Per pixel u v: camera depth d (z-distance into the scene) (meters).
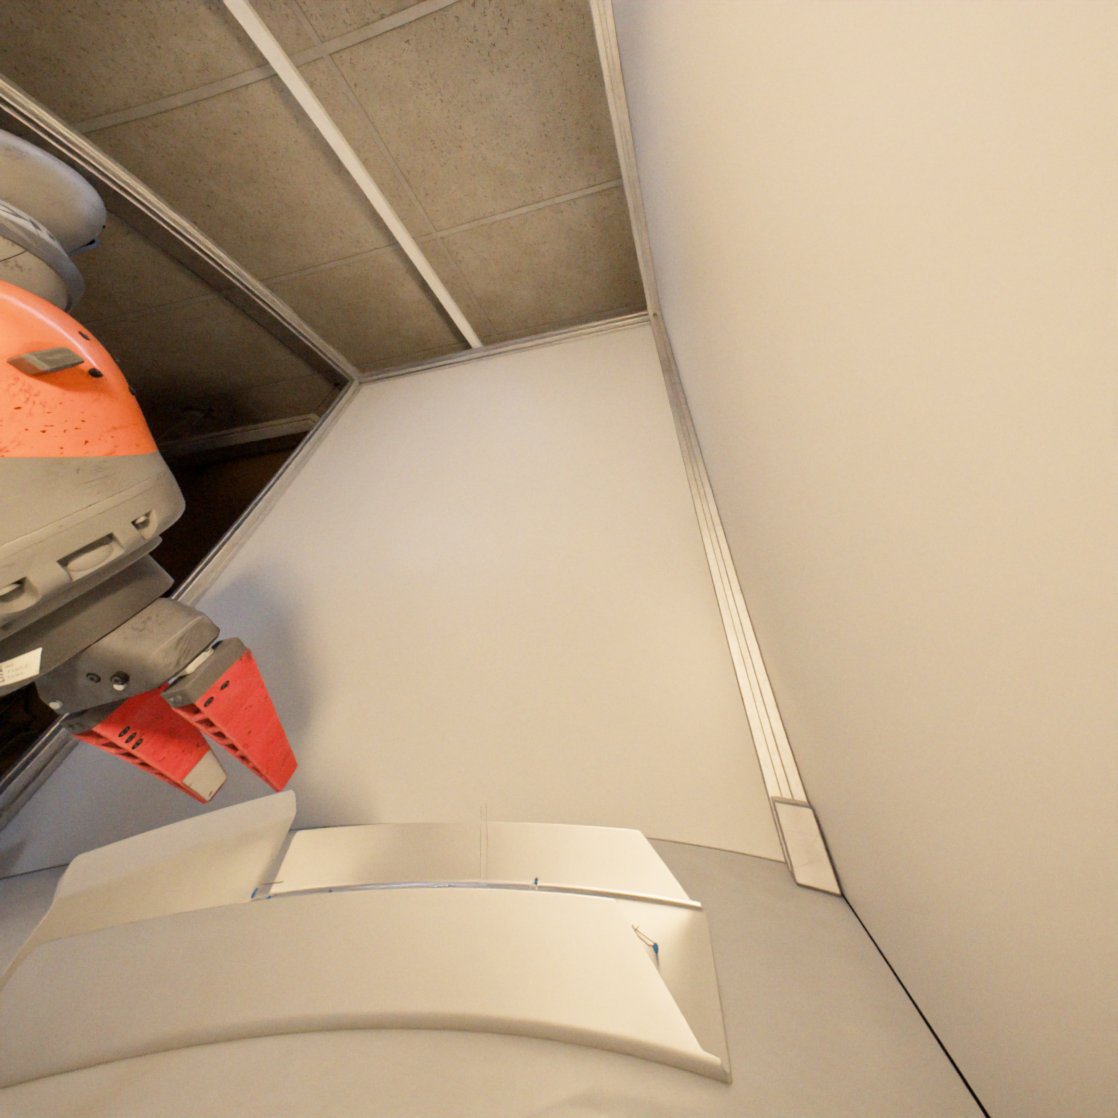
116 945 0.214
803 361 0.136
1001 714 0.086
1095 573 0.059
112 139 1.238
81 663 0.212
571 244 1.443
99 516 0.208
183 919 0.212
